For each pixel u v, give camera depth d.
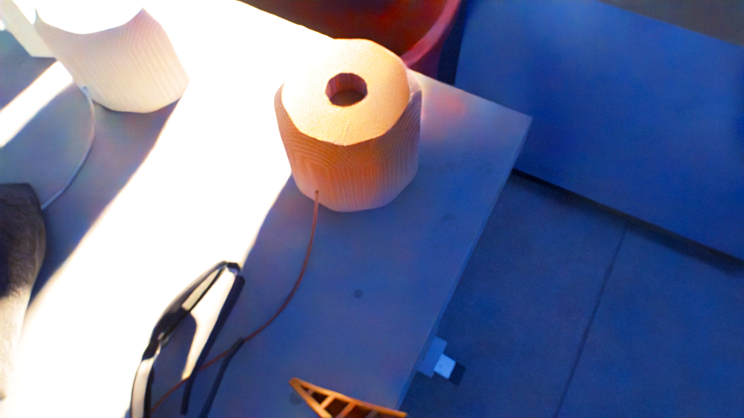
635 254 1.365
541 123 1.195
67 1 0.455
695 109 0.987
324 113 0.408
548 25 0.979
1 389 0.418
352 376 0.434
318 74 0.422
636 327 1.299
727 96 0.938
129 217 0.491
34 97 0.542
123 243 0.482
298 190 0.497
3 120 0.533
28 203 0.480
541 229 1.397
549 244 1.381
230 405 0.429
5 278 0.441
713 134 1.015
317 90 0.416
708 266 1.350
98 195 0.500
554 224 1.401
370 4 1.232
